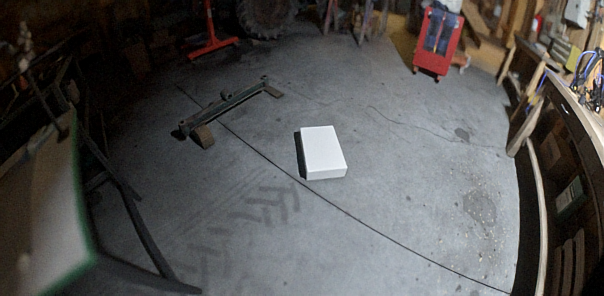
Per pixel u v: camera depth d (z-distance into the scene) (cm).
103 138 110.1
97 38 279.7
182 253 76.0
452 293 48.7
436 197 95.9
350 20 357.4
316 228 90.4
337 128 149.5
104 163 72.9
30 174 26.9
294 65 236.6
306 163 113.1
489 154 114.4
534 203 65.8
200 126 130.9
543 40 116.7
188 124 125.3
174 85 207.0
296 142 139.1
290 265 75.4
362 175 115.1
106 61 305.4
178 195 103.3
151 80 220.7
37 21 173.2
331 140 127.1
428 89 194.6
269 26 298.8
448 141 131.6
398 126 148.9
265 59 252.4
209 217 94.1
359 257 76.1
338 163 112.3
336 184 111.2
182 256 74.7
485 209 80.0
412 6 538.2
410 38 351.3
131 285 55.1
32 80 28.2
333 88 194.8
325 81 205.7
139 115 164.2
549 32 99.8
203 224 90.5
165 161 123.2
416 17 380.8
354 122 154.5
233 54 270.3
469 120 150.1
